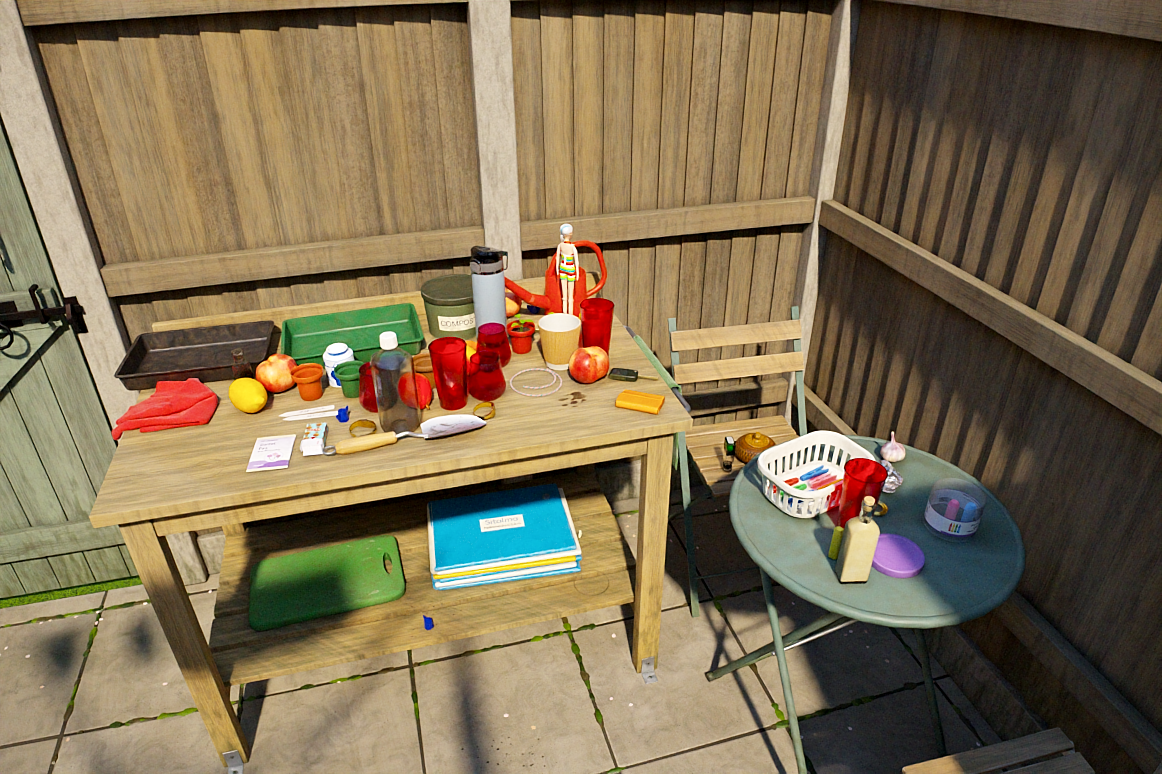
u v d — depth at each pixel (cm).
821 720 195.9
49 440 204.4
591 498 237.1
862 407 232.8
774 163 226.6
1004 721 187.3
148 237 188.2
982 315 173.9
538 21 189.5
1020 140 160.1
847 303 234.0
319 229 199.2
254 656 184.1
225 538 235.8
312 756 186.9
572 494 240.2
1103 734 159.7
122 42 165.8
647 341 246.0
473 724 195.5
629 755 187.8
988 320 172.3
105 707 197.8
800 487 163.6
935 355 198.3
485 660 213.3
